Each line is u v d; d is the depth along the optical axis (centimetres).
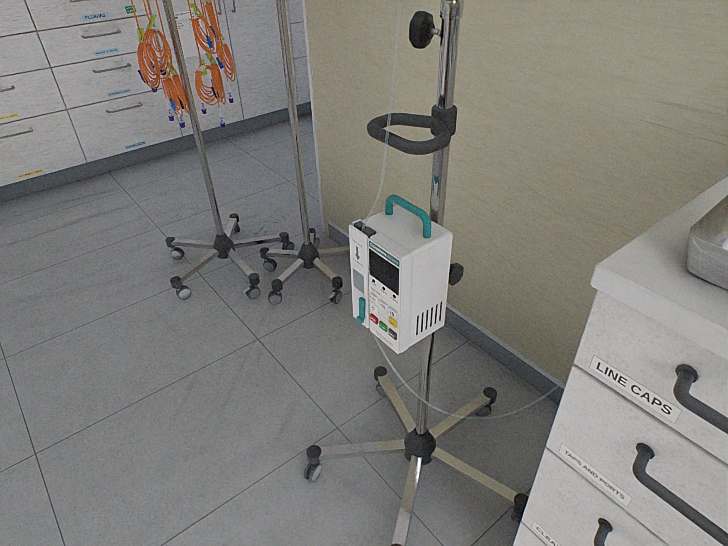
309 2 164.8
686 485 55.3
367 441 138.6
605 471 64.3
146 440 140.1
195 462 134.6
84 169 263.0
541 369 146.7
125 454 136.8
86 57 235.4
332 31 161.5
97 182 261.9
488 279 150.1
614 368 56.6
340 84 169.3
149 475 131.8
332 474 131.1
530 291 138.7
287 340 169.6
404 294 79.7
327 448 126.6
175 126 276.0
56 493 128.4
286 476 130.9
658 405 54.0
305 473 127.3
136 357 164.7
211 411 147.4
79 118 245.3
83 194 252.0
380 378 144.1
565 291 129.1
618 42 95.5
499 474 130.3
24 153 237.8
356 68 159.4
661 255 51.7
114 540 118.9
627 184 105.1
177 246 214.6
